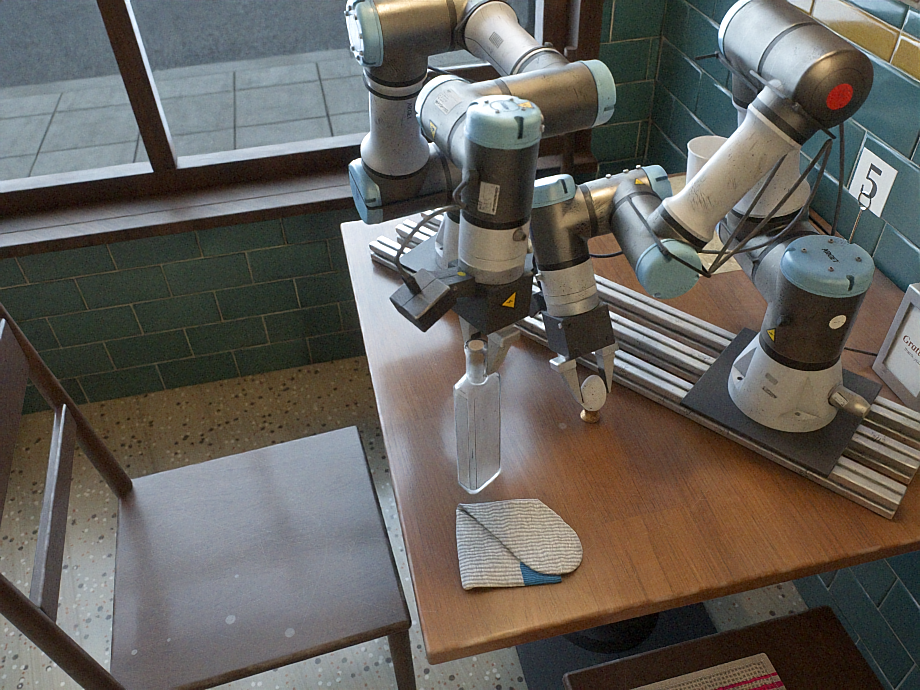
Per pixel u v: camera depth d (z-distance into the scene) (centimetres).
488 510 85.0
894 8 106.7
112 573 167.8
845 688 98.8
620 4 168.5
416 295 66.7
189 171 180.2
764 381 88.0
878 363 99.9
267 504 123.9
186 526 121.2
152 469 189.6
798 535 82.7
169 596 112.0
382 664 150.4
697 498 86.8
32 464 192.2
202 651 105.5
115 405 206.9
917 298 91.2
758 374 88.5
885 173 100.8
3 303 182.2
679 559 81.0
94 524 177.8
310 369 214.9
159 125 172.1
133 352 199.7
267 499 124.6
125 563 116.5
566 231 85.0
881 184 101.9
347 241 128.6
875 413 92.0
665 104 179.4
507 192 63.4
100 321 191.5
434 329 110.6
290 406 204.3
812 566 80.4
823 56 65.3
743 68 75.7
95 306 188.3
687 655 102.8
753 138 70.9
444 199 104.3
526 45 76.4
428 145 100.2
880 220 116.7
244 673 103.5
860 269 78.2
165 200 179.2
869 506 84.5
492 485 89.2
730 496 86.9
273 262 191.5
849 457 90.5
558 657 149.0
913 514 84.2
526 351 106.4
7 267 176.6
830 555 80.8
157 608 110.7
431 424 96.7
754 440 88.6
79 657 92.3
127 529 121.2
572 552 81.5
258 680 148.8
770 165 72.1
